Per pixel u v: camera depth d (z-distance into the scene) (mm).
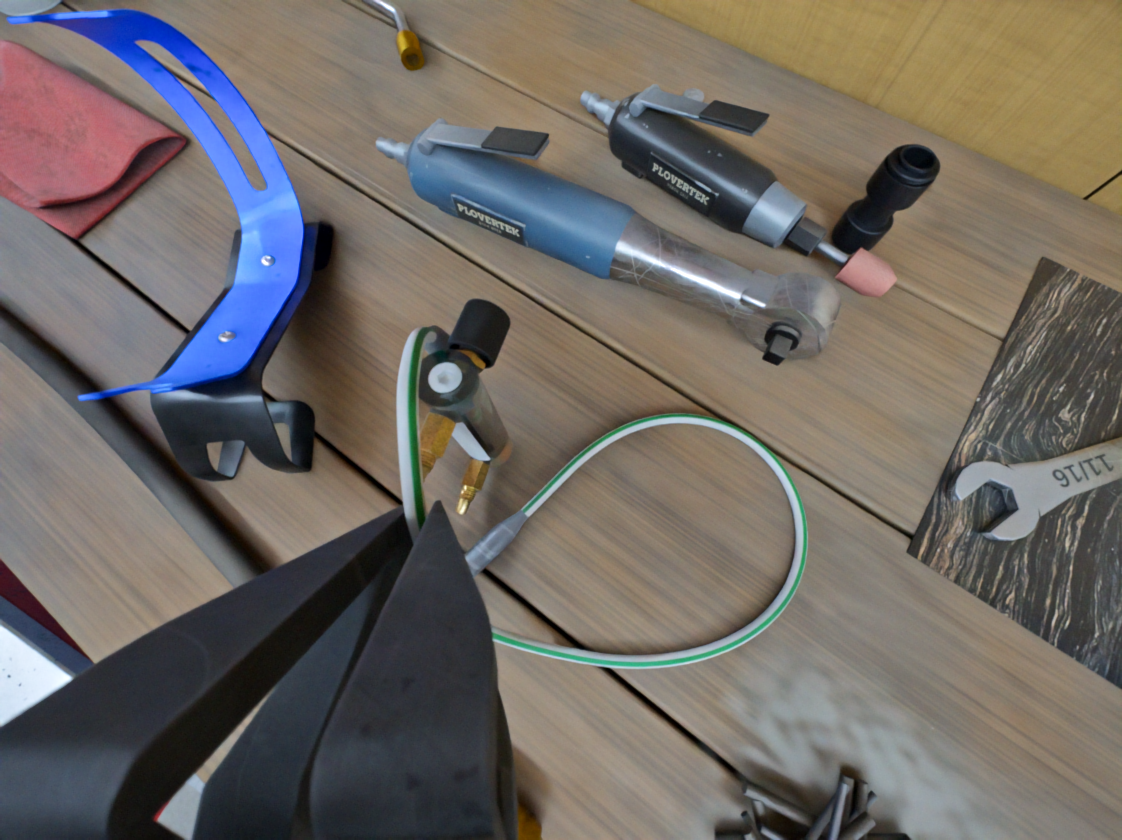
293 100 310
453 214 272
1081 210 276
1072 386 235
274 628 66
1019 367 239
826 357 242
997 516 212
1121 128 250
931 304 256
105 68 322
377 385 237
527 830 160
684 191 258
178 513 202
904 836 166
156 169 287
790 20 300
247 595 74
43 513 215
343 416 231
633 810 175
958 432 227
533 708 187
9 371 240
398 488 218
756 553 208
